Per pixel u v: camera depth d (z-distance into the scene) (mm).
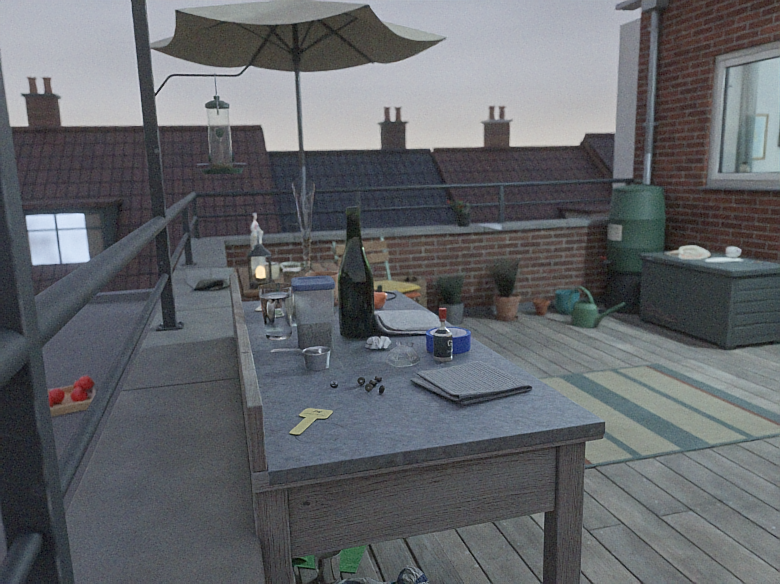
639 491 2424
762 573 1921
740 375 3716
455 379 1097
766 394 3401
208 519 873
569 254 5586
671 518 2233
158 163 1884
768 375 3702
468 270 5351
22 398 515
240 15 3405
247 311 1740
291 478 809
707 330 4350
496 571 1966
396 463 846
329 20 4256
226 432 1168
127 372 4092
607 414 3172
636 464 2644
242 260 4826
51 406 3395
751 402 3293
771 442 2817
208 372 1529
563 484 947
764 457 2676
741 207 4652
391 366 1214
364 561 1547
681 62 5128
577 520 966
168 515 886
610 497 2386
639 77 5642
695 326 4459
